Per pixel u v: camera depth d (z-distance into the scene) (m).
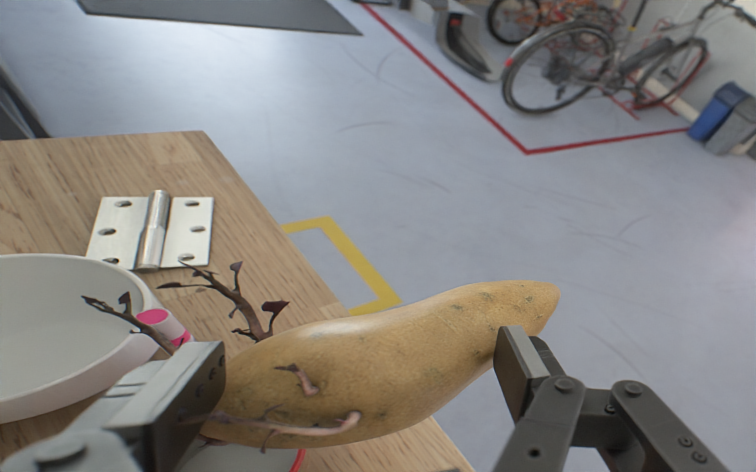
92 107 1.329
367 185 1.571
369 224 1.455
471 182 1.822
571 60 2.242
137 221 0.362
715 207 2.589
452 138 1.981
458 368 0.135
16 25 1.422
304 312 0.371
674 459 0.090
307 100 1.754
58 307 0.289
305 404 0.113
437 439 0.345
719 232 2.400
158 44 1.627
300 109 1.701
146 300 0.265
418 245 1.479
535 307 0.166
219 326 0.337
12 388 0.262
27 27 1.434
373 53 2.203
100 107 1.340
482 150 2.013
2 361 0.269
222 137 1.453
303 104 1.727
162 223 0.364
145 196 0.384
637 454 0.112
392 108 1.951
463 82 2.378
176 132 0.443
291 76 1.815
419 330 0.134
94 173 0.379
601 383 1.399
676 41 2.562
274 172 1.441
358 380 0.118
